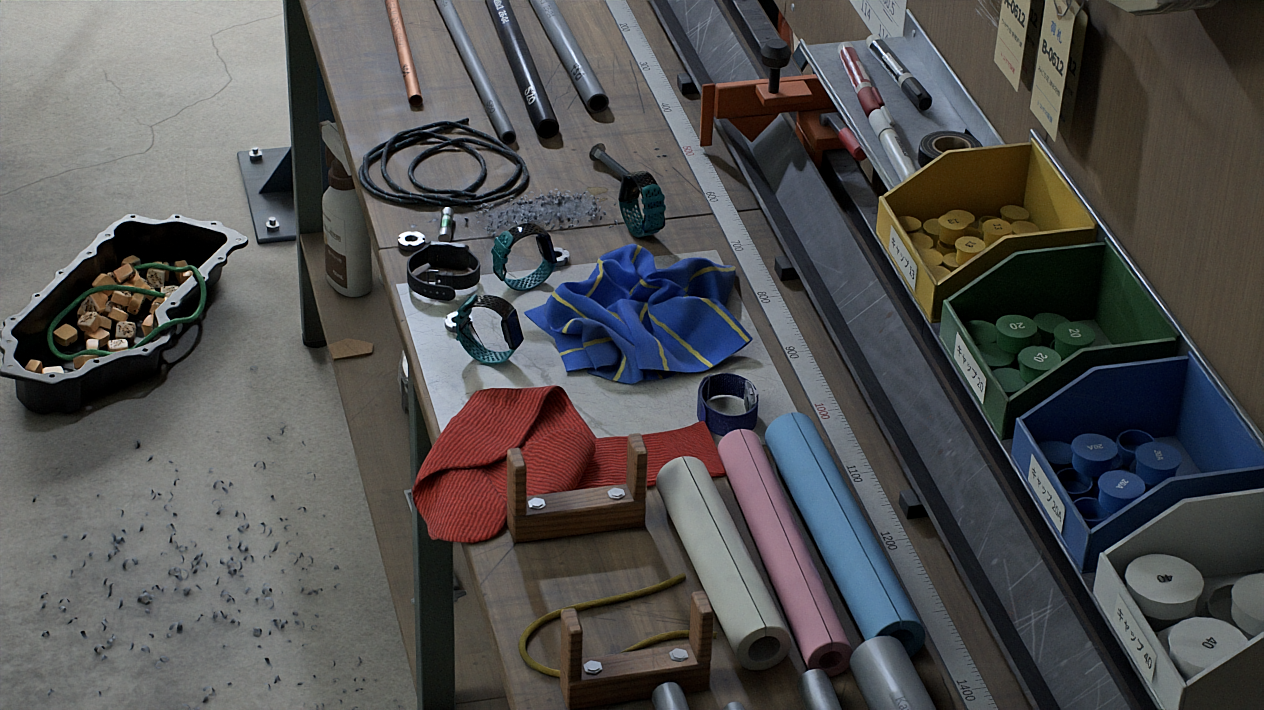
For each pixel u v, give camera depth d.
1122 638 1.843
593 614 2.161
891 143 2.392
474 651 3.092
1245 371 1.936
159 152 4.469
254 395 3.878
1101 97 2.142
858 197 2.688
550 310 2.496
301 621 3.451
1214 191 1.952
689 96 2.911
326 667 3.376
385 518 3.300
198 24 4.869
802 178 2.715
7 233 4.239
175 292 3.958
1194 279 2.005
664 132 2.841
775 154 2.774
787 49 2.714
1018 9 2.218
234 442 3.779
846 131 2.711
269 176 4.335
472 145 2.807
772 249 2.646
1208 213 1.967
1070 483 1.985
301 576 3.529
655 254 2.632
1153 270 2.079
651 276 2.502
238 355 3.965
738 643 2.086
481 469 2.308
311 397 3.878
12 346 3.806
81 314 3.988
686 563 2.221
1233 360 1.954
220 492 3.679
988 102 2.402
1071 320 2.180
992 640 2.147
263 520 3.629
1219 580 1.899
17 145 4.477
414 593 2.923
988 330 2.136
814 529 2.219
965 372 2.101
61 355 3.909
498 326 2.514
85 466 3.722
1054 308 2.168
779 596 2.156
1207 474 1.880
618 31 3.038
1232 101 1.905
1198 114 1.964
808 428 2.311
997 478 2.272
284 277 4.150
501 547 2.232
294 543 3.588
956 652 2.130
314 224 3.858
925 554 2.239
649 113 2.876
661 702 2.041
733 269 2.593
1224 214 1.940
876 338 2.490
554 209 2.682
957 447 2.327
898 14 2.623
